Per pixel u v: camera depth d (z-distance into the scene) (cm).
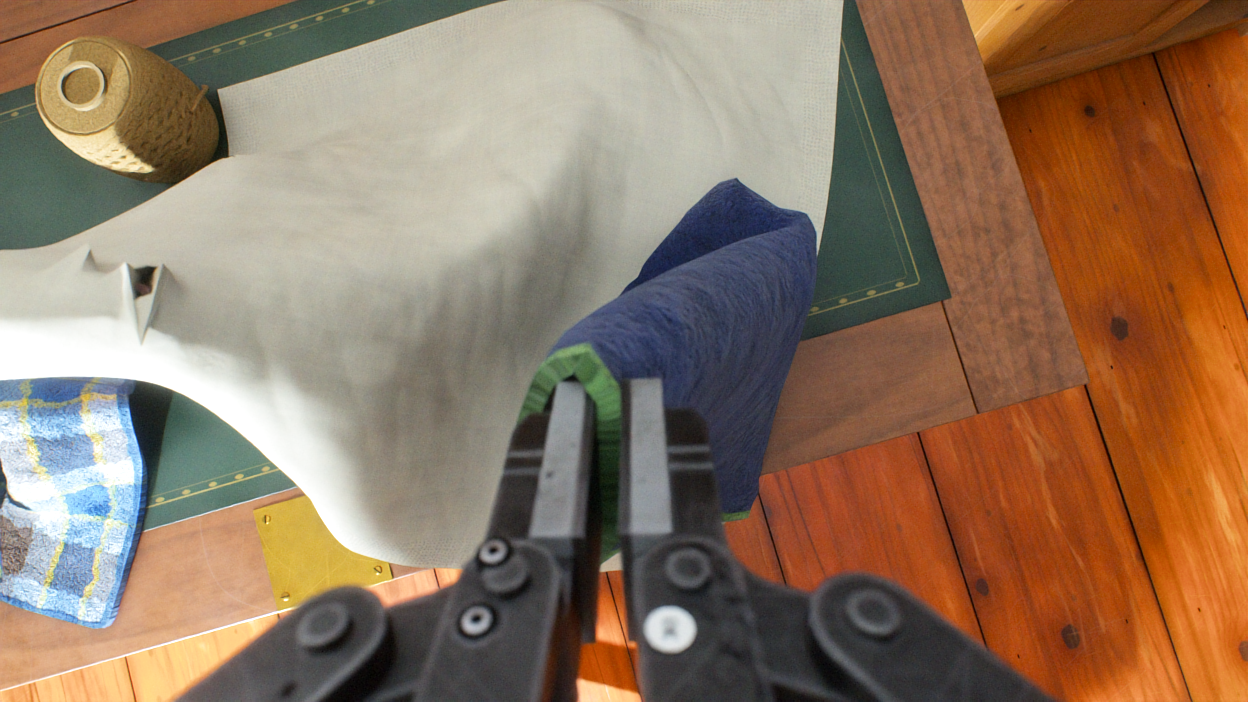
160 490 31.2
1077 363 29.4
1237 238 102.8
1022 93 105.8
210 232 19.4
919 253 30.0
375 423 21.7
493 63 29.0
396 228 22.9
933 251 29.9
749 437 27.1
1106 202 104.1
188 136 29.2
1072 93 105.4
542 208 24.5
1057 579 101.3
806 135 30.2
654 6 30.5
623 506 8.0
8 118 32.6
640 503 8.0
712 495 8.6
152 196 32.0
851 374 29.9
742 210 25.4
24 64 32.8
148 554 31.1
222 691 6.0
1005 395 29.5
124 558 30.6
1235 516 100.5
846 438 29.8
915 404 29.7
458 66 30.4
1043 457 102.4
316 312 19.1
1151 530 101.0
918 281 29.9
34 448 27.3
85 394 27.9
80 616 30.7
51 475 28.5
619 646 104.2
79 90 26.8
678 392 13.7
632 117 27.4
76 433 27.8
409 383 22.6
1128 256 103.5
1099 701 100.0
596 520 9.5
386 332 20.9
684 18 30.4
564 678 7.4
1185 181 103.7
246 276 18.2
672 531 8.1
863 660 6.0
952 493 102.8
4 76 32.8
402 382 22.2
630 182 27.6
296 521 30.8
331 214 22.6
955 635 6.1
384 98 31.2
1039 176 104.9
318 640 6.3
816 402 29.9
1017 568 101.7
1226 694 99.1
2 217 32.4
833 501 103.7
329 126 31.0
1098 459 101.9
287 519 30.8
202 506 31.0
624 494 8.2
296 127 31.5
